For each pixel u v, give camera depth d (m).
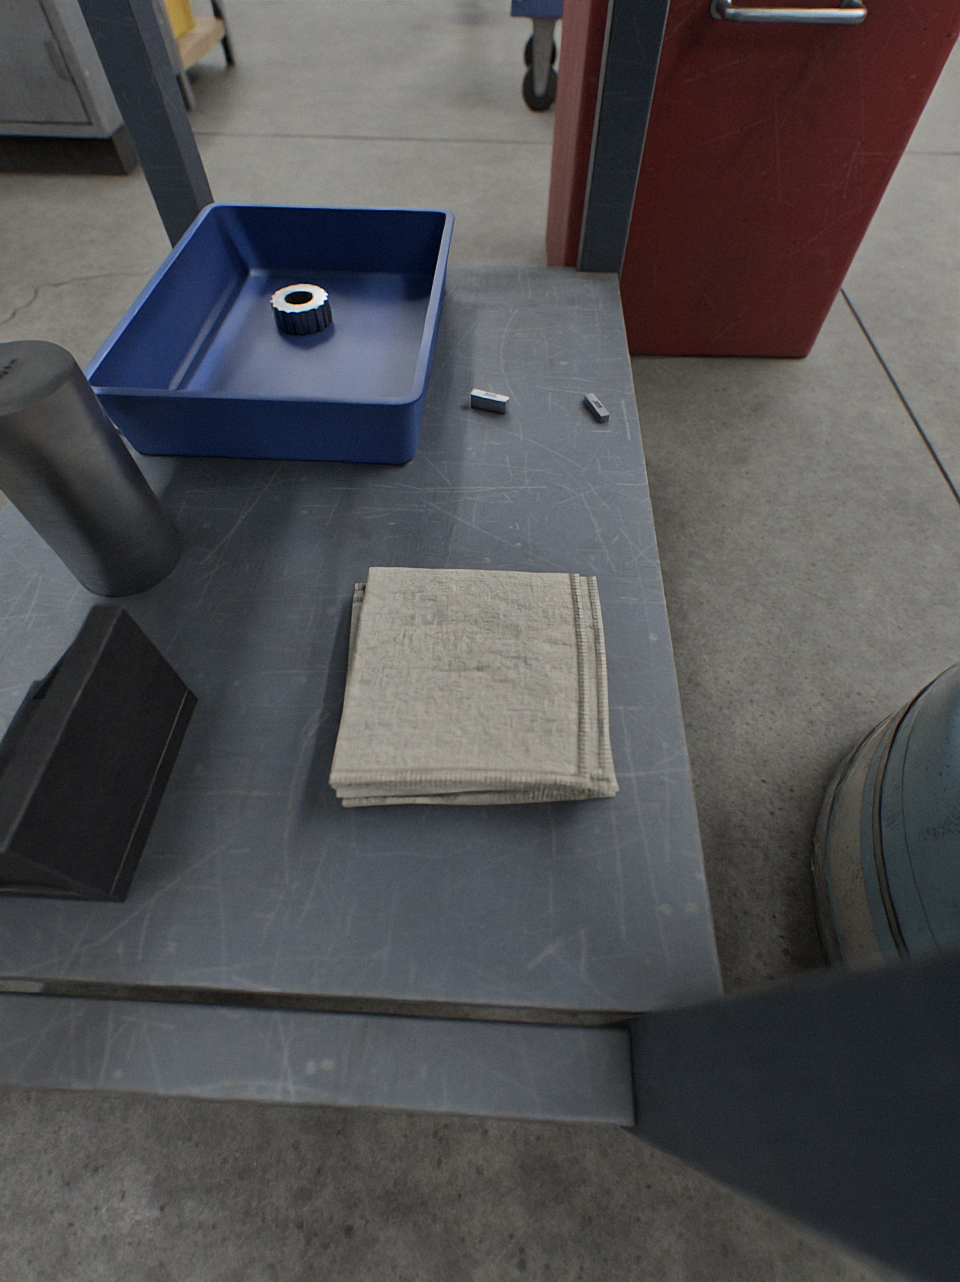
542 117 1.626
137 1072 0.295
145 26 0.576
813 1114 0.136
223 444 0.509
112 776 0.308
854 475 0.827
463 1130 0.432
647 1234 0.402
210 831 0.346
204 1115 0.436
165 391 0.464
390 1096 0.290
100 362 0.486
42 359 0.346
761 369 0.968
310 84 1.771
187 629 0.425
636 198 0.802
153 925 0.318
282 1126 0.432
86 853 0.291
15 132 1.296
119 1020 0.307
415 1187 0.415
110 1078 0.293
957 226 1.268
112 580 0.426
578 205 0.812
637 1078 0.290
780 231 0.832
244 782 0.362
